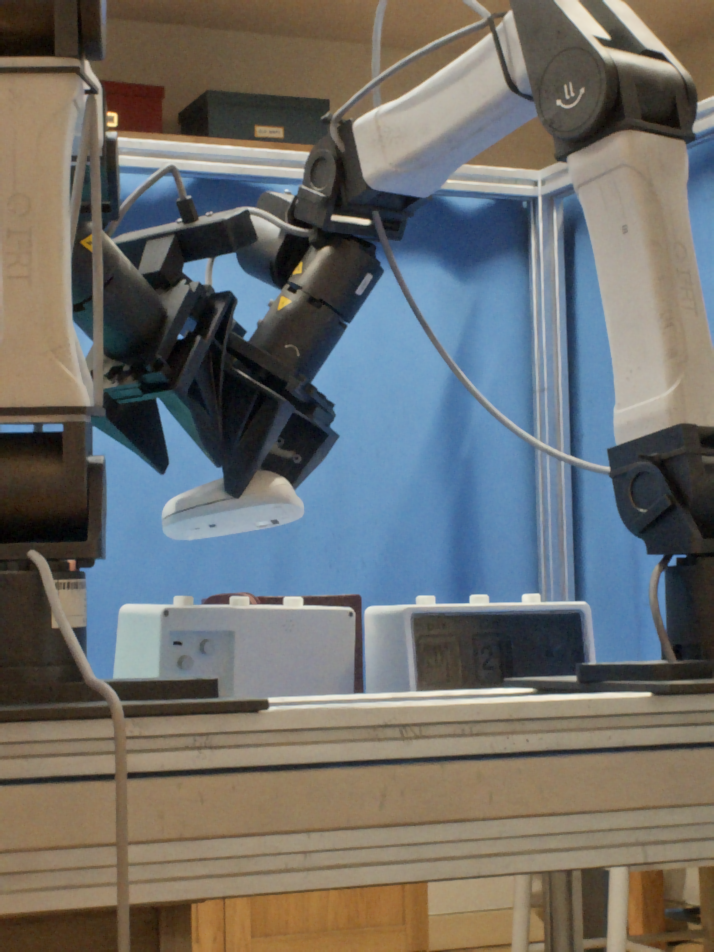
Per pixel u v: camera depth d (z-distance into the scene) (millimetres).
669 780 1156
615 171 1324
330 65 5299
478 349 2321
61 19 1105
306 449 1575
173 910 2194
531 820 1130
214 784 1046
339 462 2246
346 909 4725
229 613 1528
